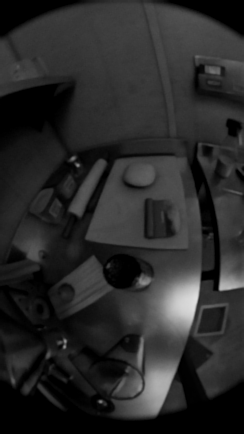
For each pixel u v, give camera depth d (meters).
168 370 0.078
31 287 0.287
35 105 0.286
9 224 0.339
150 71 0.210
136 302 0.230
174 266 0.261
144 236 0.318
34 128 0.380
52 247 0.394
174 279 0.241
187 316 0.168
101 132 0.507
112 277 0.164
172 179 0.411
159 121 0.396
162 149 0.500
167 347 0.127
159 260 0.283
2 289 0.180
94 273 0.297
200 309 0.623
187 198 0.365
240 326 0.315
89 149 0.594
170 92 0.266
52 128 0.490
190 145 0.442
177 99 0.283
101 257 0.330
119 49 0.143
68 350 0.146
